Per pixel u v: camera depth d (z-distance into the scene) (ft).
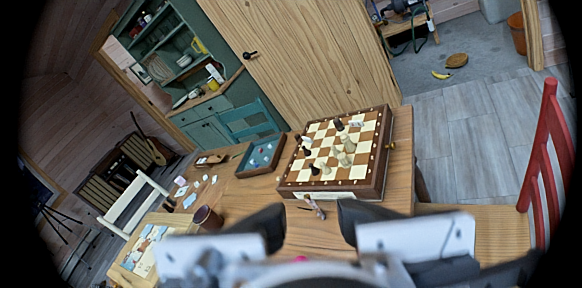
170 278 0.277
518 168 3.675
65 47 9.440
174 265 0.282
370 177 2.011
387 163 2.283
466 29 7.472
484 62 5.937
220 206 3.247
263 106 4.184
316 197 2.354
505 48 5.839
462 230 0.266
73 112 11.912
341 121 2.669
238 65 7.362
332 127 2.836
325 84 6.334
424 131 5.462
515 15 5.302
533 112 4.176
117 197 11.785
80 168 11.730
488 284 0.242
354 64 5.898
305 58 5.973
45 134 10.603
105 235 11.101
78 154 11.785
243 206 2.981
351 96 6.449
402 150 2.298
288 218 2.443
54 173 10.650
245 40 5.892
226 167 3.988
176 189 4.422
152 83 15.963
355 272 0.191
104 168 11.550
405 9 7.906
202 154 4.991
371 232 0.270
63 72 11.726
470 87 5.615
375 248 0.271
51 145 10.768
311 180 2.367
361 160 2.207
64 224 10.498
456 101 5.559
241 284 0.231
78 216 11.150
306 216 2.339
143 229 3.616
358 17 5.226
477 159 4.248
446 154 4.712
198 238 0.294
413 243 0.269
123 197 4.550
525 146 3.848
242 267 0.219
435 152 4.894
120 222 11.227
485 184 3.842
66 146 11.364
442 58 7.072
